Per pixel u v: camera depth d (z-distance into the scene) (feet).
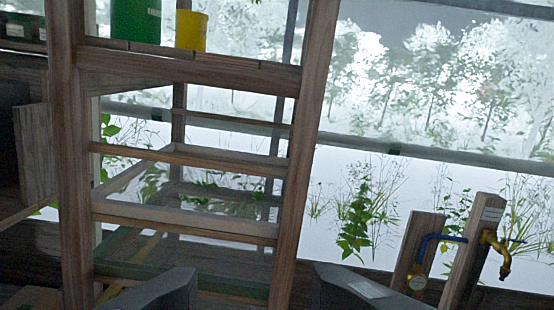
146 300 0.316
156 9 2.077
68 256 2.203
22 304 4.243
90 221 2.259
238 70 1.838
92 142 2.136
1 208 2.994
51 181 3.340
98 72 2.338
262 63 1.925
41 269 5.443
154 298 0.321
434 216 4.112
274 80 1.843
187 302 0.364
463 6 3.951
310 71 1.781
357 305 0.326
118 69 1.870
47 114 3.151
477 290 5.129
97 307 0.300
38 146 3.094
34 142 3.037
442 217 4.110
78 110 1.959
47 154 3.228
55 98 1.897
